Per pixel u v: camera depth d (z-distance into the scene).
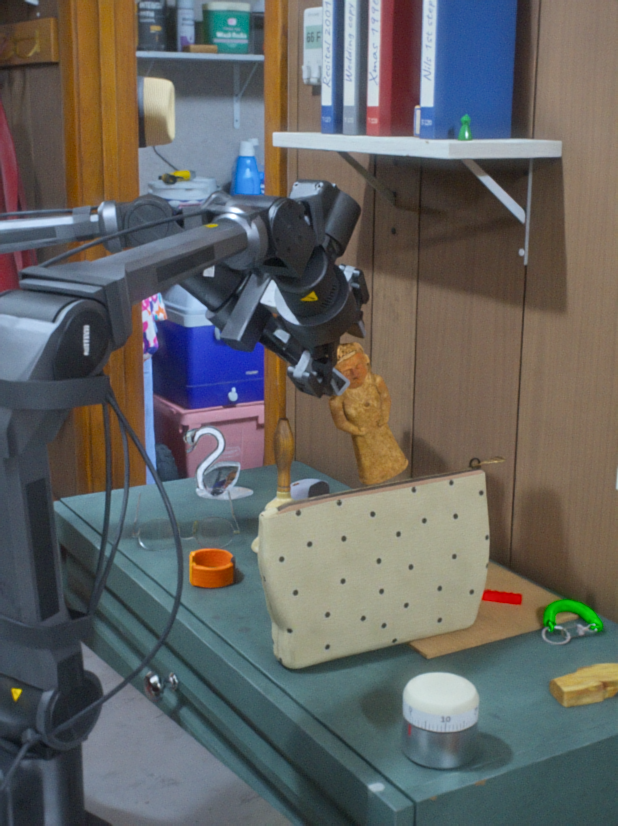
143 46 4.251
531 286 1.317
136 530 1.516
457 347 1.446
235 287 1.301
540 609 1.280
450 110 1.248
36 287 0.903
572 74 1.225
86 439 2.642
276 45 1.711
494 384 1.393
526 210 1.310
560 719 1.059
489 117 1.276
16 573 0.878
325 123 1.423
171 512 0.868
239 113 4.671
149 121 2.730
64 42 2.461
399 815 0.929
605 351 1.230
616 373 1.220
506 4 1.256
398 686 1.117
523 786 0.990
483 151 1.201
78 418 2.657
